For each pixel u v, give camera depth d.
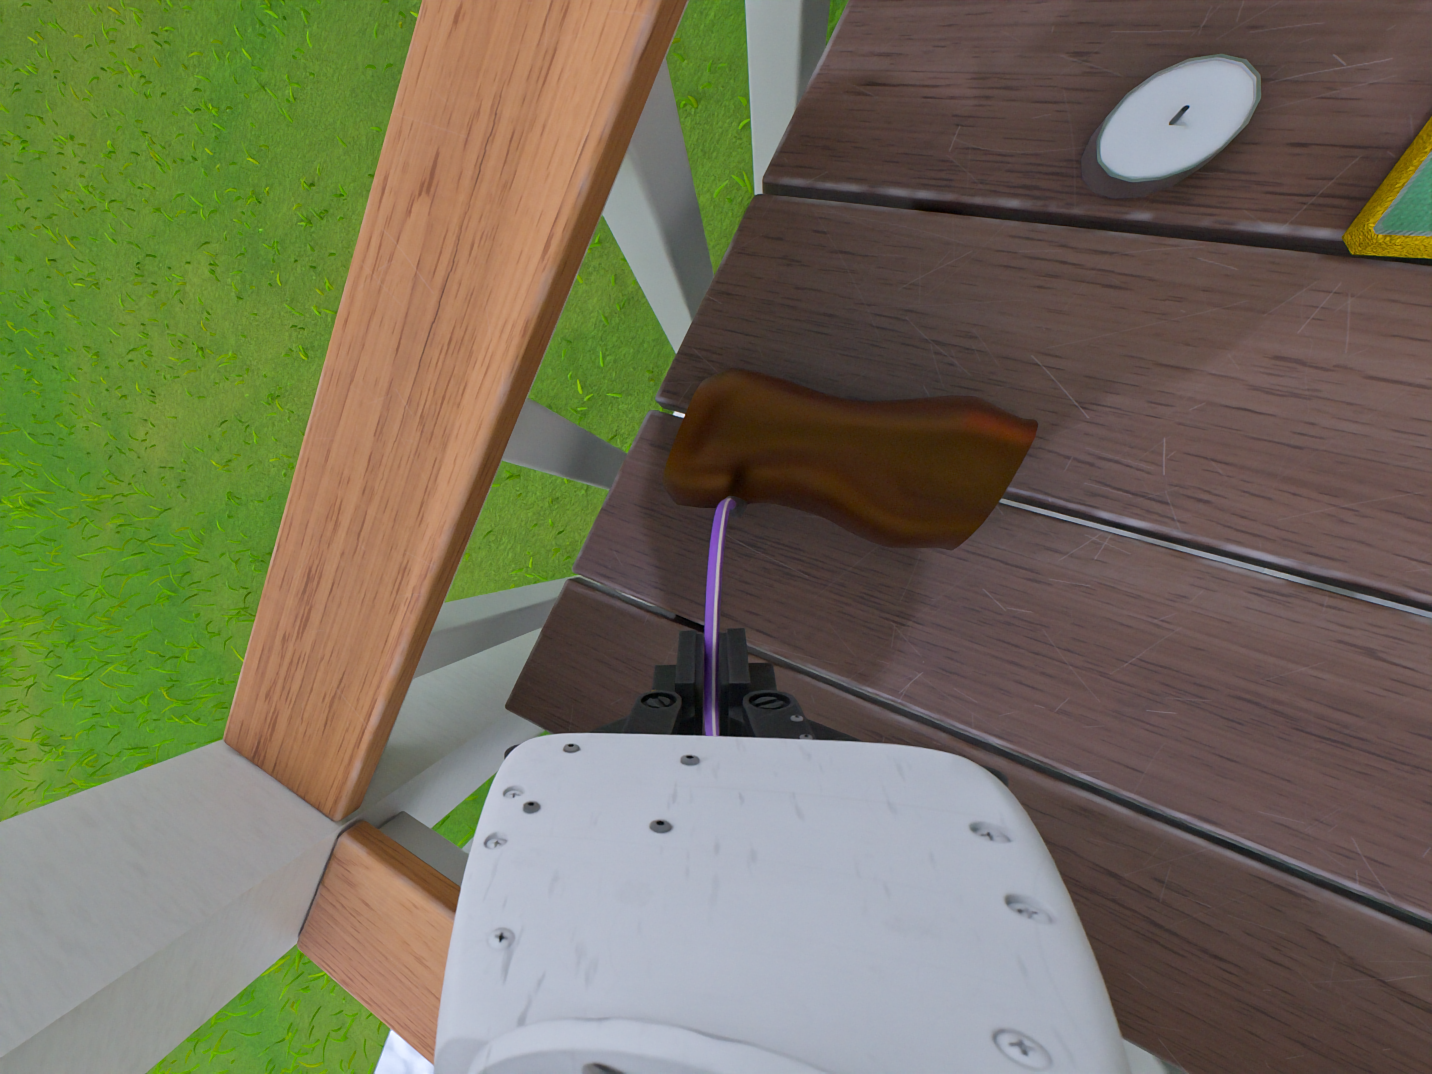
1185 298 0.247
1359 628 0.239
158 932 0.235
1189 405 0.252
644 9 0.188
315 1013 1.621
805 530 0.328
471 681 0.573
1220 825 0.268
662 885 0.115
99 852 0.261
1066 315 0.265
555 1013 0.101
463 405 0.242
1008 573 0.289
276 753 0.335
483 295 0.230
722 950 0.101
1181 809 0.273
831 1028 0.087
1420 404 0.223
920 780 0.124
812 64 0.417
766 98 0.439
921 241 0.285
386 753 0.407
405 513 0.265
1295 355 0.236
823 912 0.102
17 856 0.247
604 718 0.405
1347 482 0.235
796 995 0.092
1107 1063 0.079
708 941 0.103
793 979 0.094
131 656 1.720
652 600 0.376
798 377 0.318
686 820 0.128
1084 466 0.270
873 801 0.121
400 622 0.276
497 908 0.124
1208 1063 0.283
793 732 0.158
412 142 0.234
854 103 0.288
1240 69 0.223
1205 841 0.272
